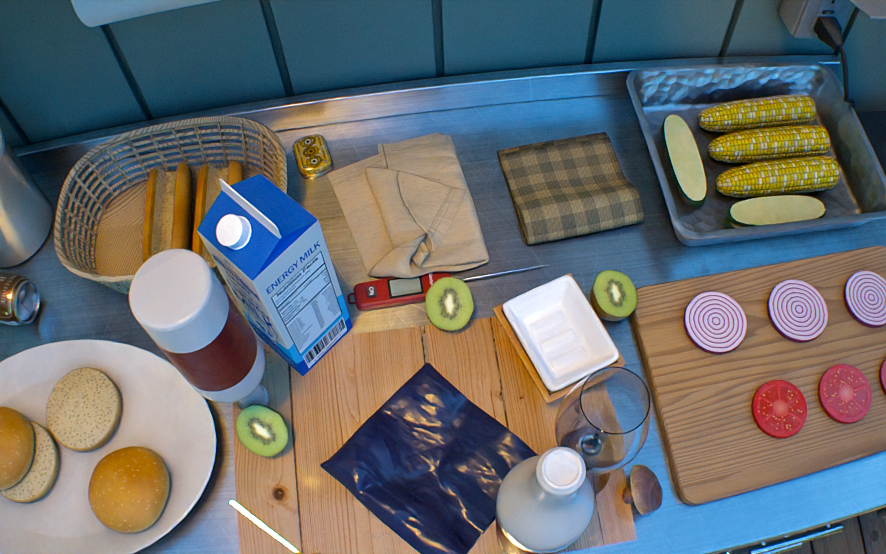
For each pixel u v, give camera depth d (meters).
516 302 0.829
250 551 0.749
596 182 0.945
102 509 0.722
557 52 0.974
